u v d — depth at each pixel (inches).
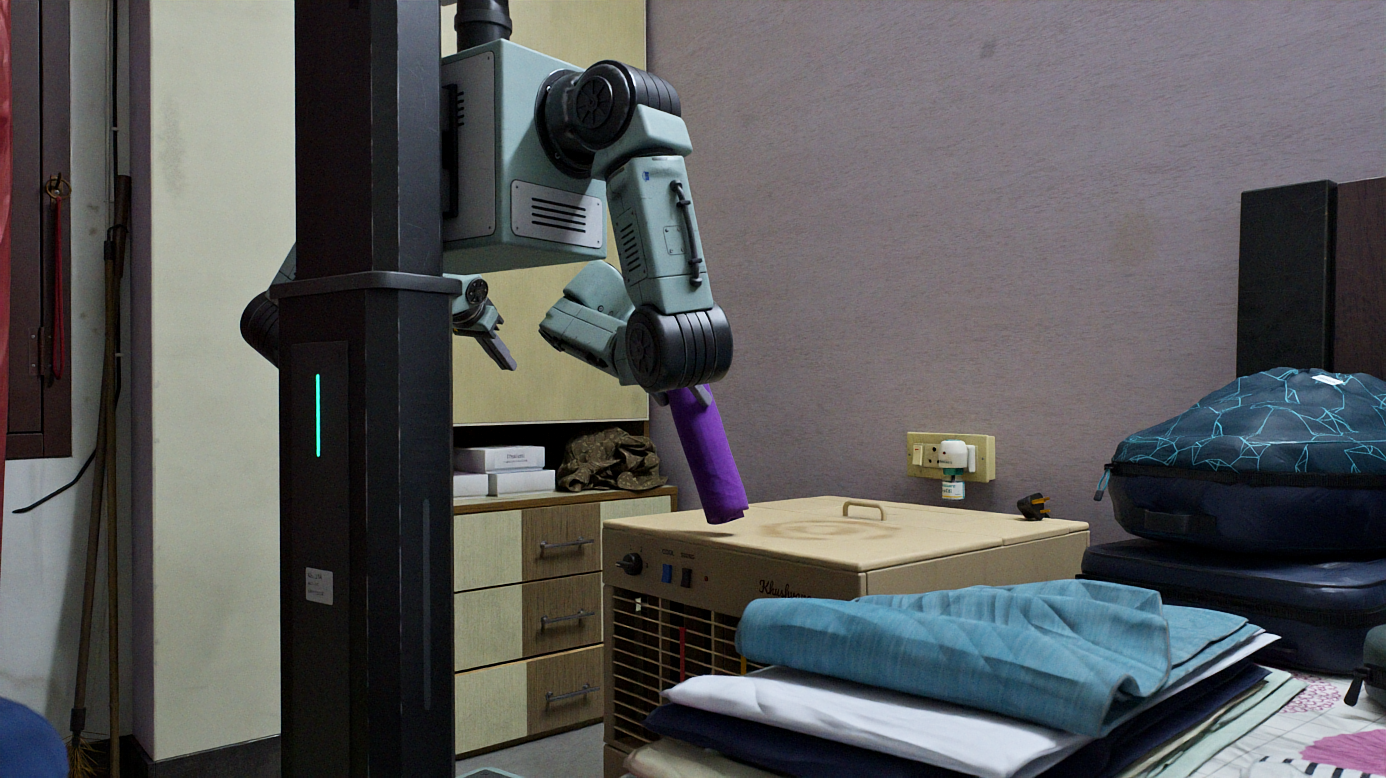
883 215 77.41
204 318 73.20
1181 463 40.20
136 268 74.85
